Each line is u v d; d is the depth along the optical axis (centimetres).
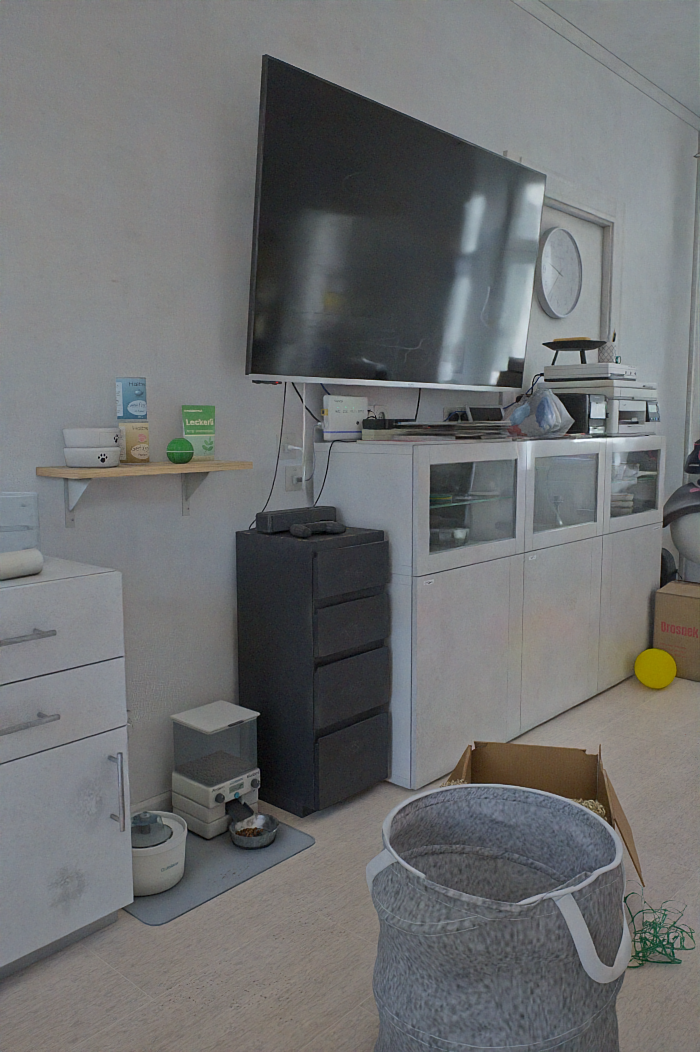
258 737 246.5
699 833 227.8
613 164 408.3
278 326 236.6
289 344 241.0
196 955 176.3
